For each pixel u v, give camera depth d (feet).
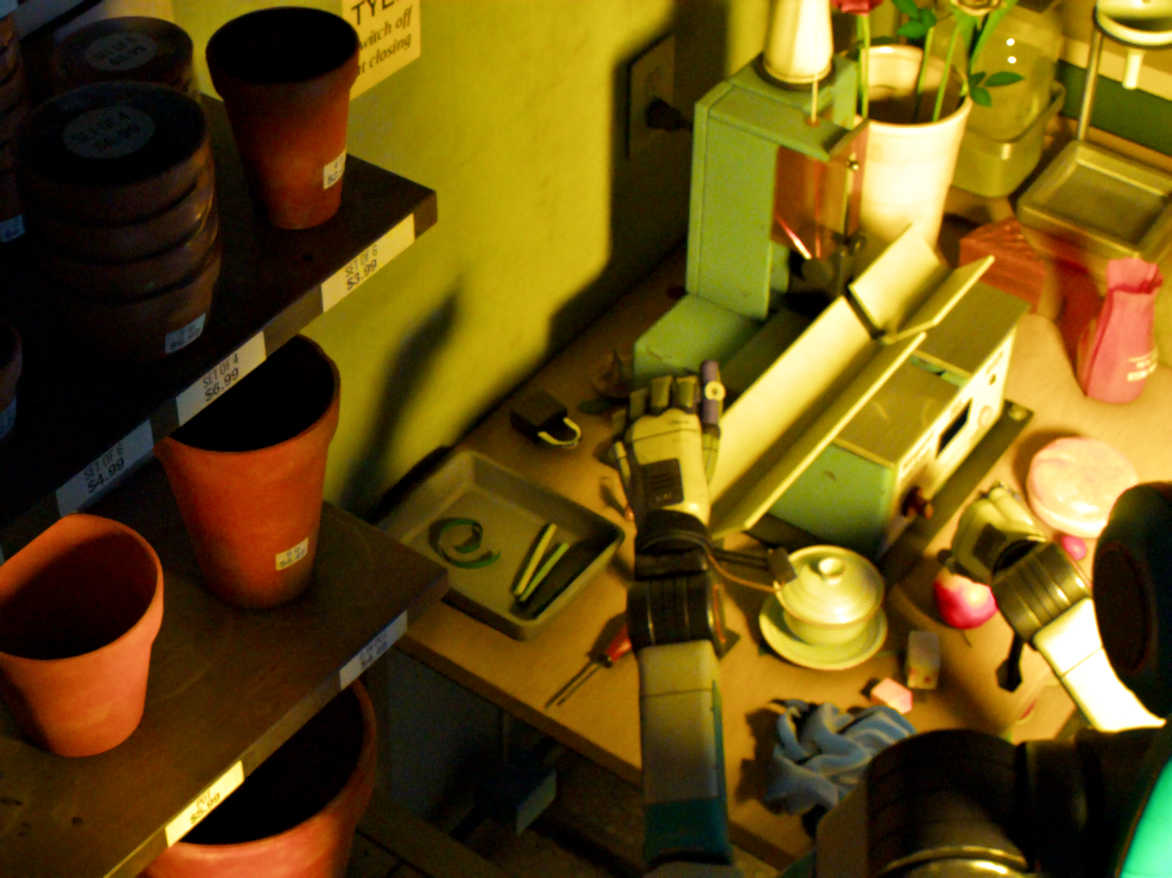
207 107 5.069
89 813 5.060
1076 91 8.201
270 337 4.459
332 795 6.144
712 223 6.729
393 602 5.423
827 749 5.966
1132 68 7.207
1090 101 7.789
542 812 8.672
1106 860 3.646
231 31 4.544
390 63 6.107
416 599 5.428
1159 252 7.465
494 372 7.335
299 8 4.546
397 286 6.649
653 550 5.543
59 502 4.175
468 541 6.964
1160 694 3.437
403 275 6.648
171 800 5.052
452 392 7.180
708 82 7.626
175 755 5.155
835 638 6.232
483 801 8.438
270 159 4.506
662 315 7.678
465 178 6.676
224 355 4.376
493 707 8.511
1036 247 7.601
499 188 6.851
